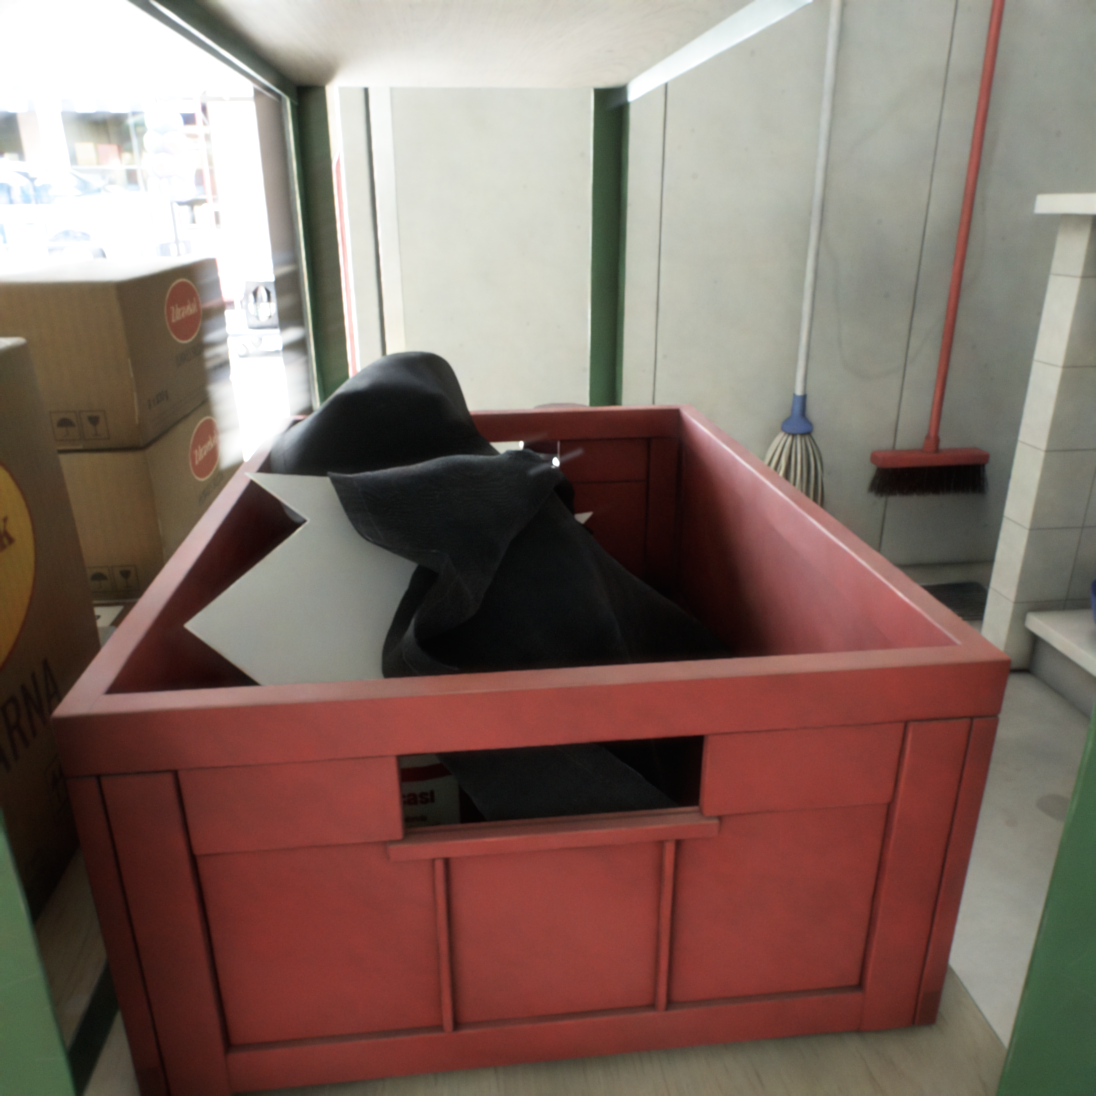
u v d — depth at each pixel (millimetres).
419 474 395
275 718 267
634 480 668
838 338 2042
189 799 276
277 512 571
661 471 665
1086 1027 289
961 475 2097
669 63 771
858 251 1976
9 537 398
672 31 658
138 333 696
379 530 357
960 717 296
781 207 1924
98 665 287
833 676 283
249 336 5390
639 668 283
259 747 270
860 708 289
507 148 1824
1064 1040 290
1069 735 1547
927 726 294
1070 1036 290
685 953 324
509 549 399
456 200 1849
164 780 271
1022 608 1711
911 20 1818
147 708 263
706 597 612
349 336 3030
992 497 2232
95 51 726
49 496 440
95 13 585
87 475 706
